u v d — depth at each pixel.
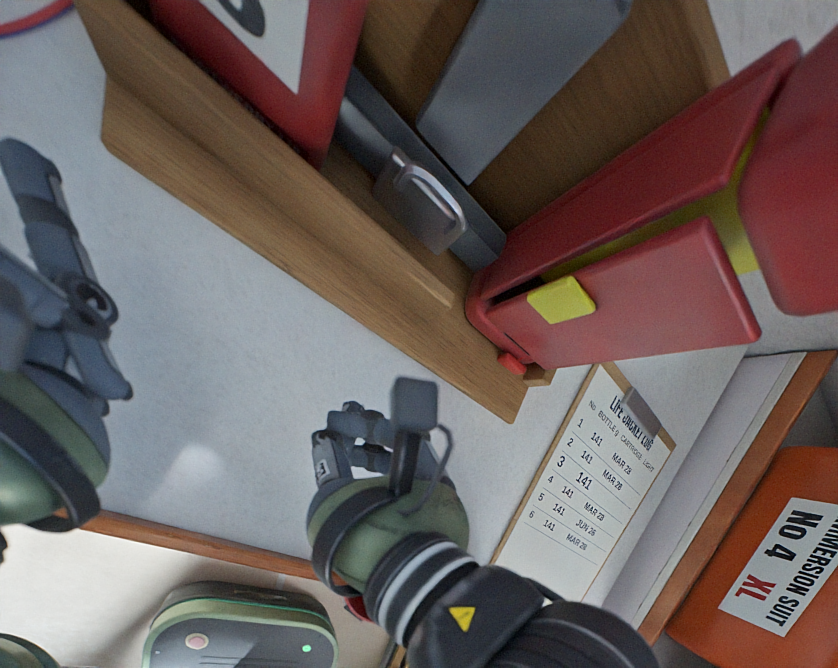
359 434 0.237
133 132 0.210
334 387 0.322
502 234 0.273
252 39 0.161
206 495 0.314
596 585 0.635
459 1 0.171
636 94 0.176
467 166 0.234
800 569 0.524
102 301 0.166
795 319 0.478
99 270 0.234
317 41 0.151
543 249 0.232
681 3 0.143
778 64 0.133
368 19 0.194
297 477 0.340
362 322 0.303
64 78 0.199
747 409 0.562
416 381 0.136
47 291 0.143
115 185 0.222
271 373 0.297
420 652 0.148
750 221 0.146
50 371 0.148
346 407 0.256
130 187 0.225
